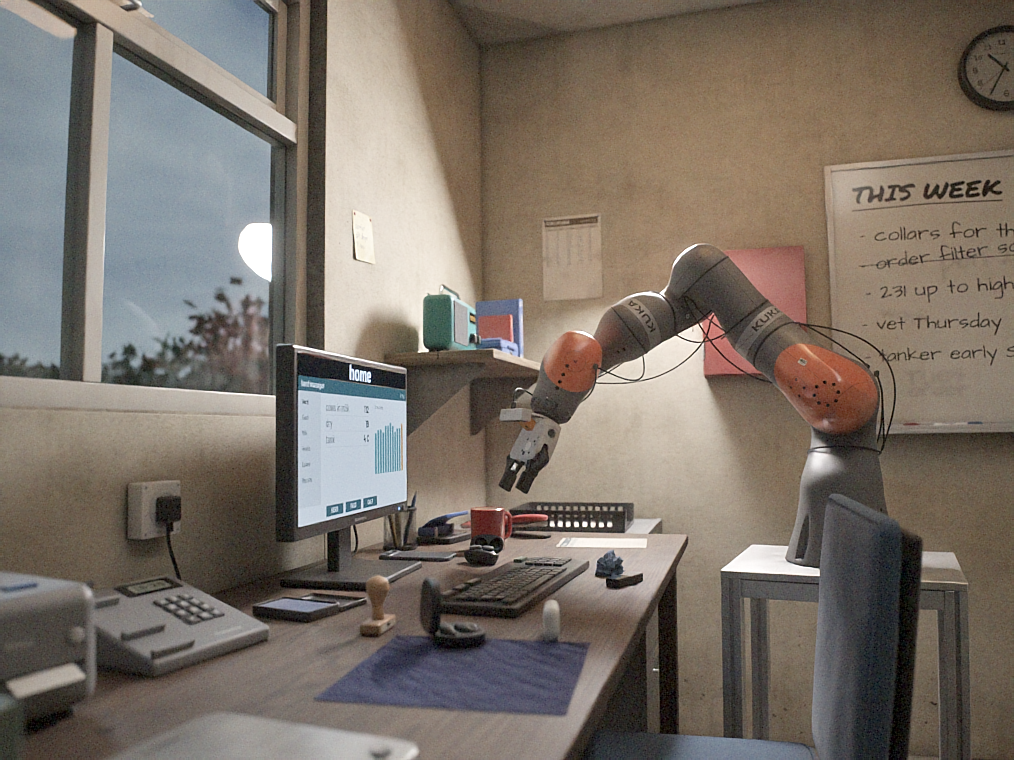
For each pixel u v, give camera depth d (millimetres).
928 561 1611
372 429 1535
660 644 1932
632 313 1741
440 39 2457
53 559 1015
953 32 2362
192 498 1287
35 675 676
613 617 1114
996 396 2260
